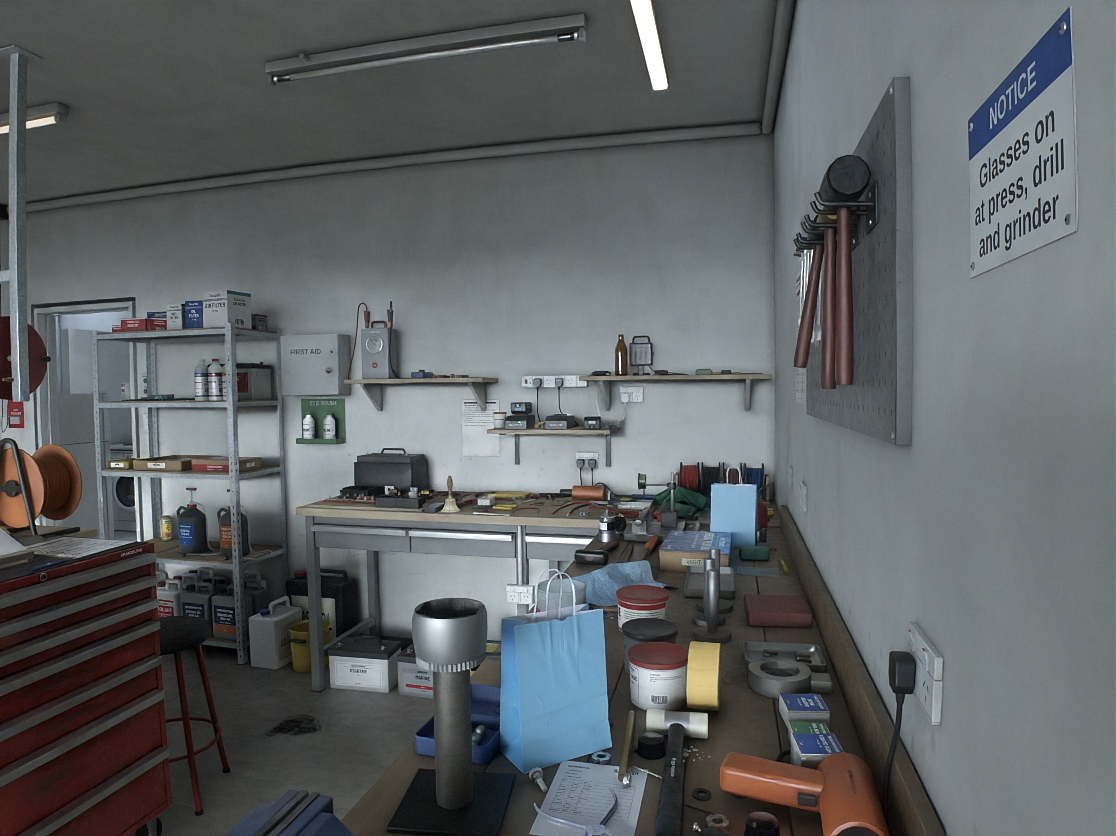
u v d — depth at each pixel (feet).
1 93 8.827
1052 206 1.526
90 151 11.261
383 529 10.203
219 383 11.821
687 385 11.164
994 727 1.853
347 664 10.800
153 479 13.654
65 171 12.224
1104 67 1.281
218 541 13.434
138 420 13.870
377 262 12.345
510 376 11.857
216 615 11.934
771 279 10.780
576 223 11.466
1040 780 1.554
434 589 12.377
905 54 2.781
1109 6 1.246
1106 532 1.310
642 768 3.202
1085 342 1.397
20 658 5.288
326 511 10.413
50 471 7.654
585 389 11.561
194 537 12.319
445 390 12.149
